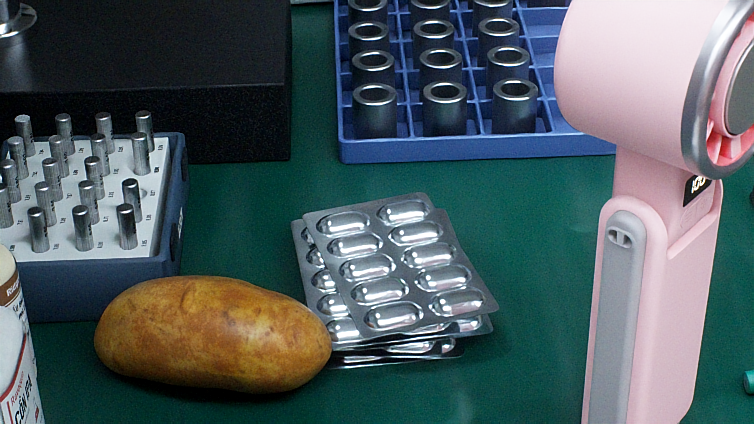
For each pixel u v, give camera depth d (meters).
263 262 0.702
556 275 0.689
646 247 0.492
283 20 0.816
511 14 0.879
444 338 0.633
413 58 0.853
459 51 0.873
